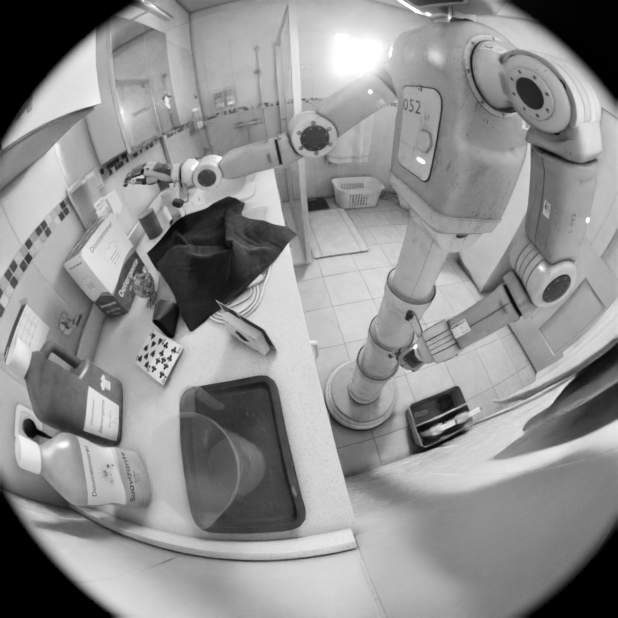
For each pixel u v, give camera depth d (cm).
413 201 27.9
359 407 104.8
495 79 7.0
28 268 17.3
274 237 61.3
